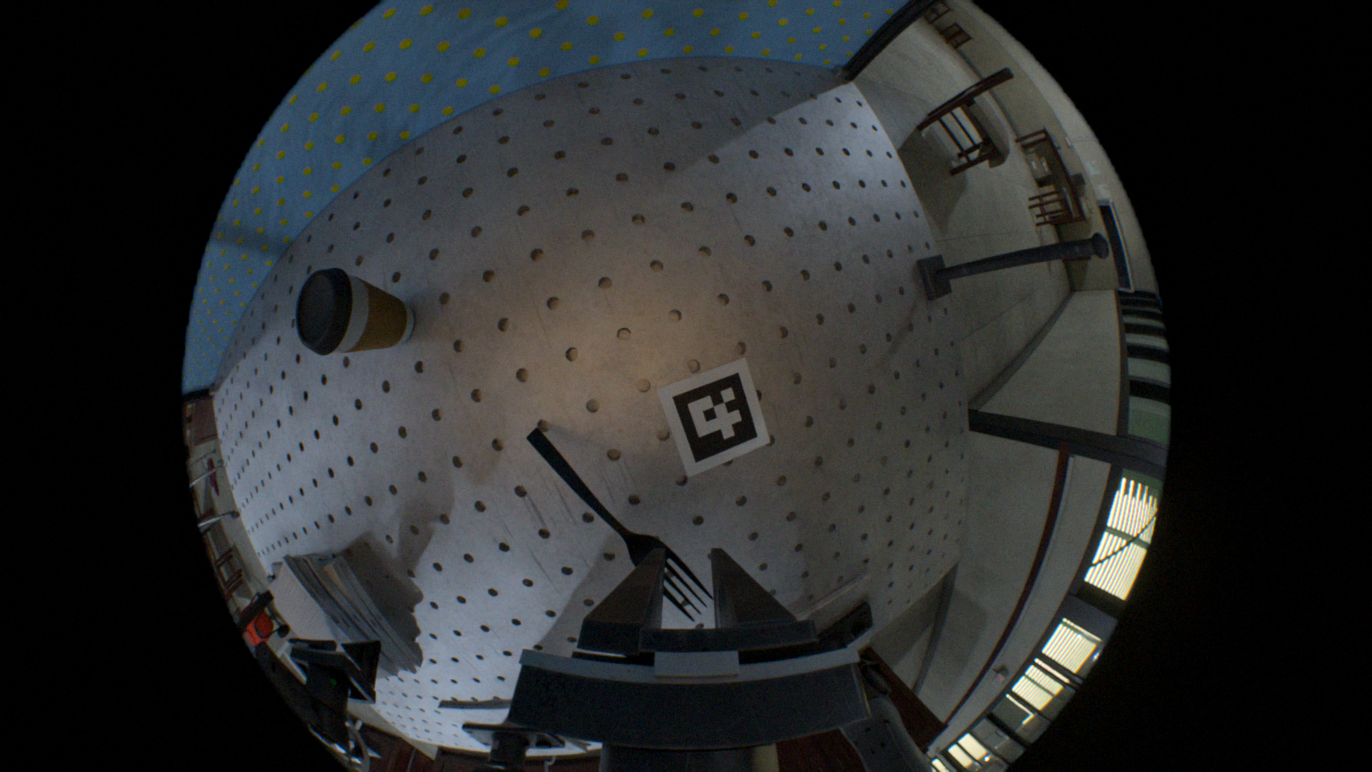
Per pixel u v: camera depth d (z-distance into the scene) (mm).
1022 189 1489
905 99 1086
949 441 356
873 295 301
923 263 301
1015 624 813
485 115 200
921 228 309
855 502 326
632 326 257
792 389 292
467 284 225
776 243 273
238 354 133
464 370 233
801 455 302
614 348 256
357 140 126
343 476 211
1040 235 1599
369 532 222
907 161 1114
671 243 255
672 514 282
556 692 53
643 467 272
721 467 286
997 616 990
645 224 249
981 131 892
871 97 1038
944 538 389
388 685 230
